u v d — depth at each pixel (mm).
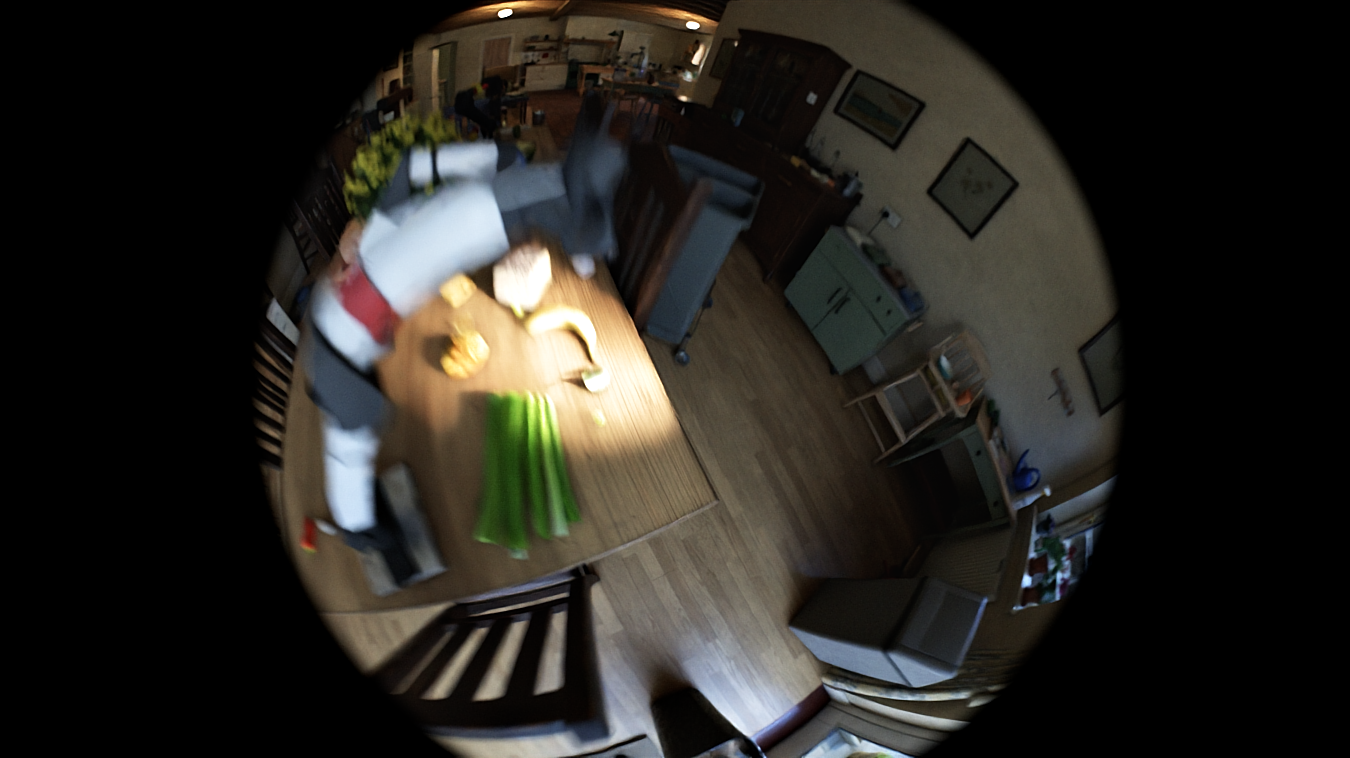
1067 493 574
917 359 1648
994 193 770
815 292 1753
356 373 126
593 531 431
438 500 357
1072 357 594
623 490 480
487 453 408
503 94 811
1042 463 824
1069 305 555
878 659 556
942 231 1199
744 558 1168
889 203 1443
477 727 84
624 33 4092
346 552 208
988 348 1148
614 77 2970
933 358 1150
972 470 1346
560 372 548
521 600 535
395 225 124
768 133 1711
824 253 1594
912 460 1504
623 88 3218
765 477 1395
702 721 527
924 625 515
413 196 413
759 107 1896
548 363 548
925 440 1640
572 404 525
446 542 330
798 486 1420
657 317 1336
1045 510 692
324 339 90
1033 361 865
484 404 467
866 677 684
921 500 1630
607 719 150
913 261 1463
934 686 380
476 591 311
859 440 1698
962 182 924
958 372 1287
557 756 409
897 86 894
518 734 100
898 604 677
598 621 873
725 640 950
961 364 1349
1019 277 834
